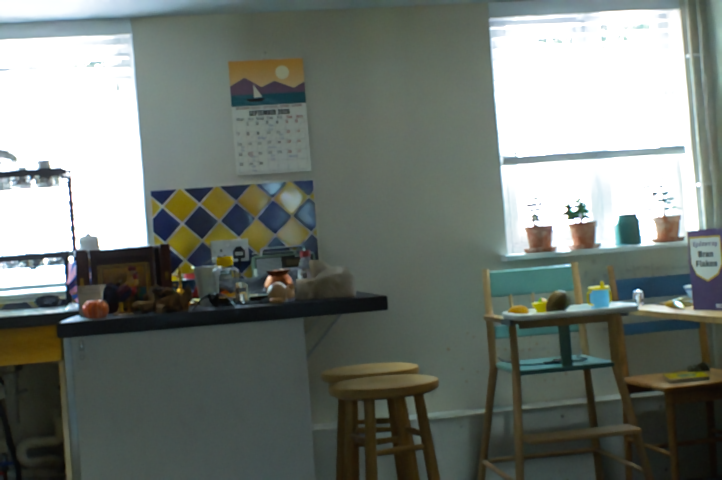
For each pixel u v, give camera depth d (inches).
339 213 173.80
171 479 109.21
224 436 110.09
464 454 171.13
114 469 108.45
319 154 173.62
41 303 161.37
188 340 109.86
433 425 170.56
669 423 157.19
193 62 171.20
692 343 181.66
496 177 177.68
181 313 108.95
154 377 109.27
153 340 109.37
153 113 170.08
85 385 108.29
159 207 169.46
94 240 162.55
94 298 114.98
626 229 178.52
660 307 156.08
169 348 109.57
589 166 186.01
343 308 111.26
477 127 177.47
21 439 164.56
